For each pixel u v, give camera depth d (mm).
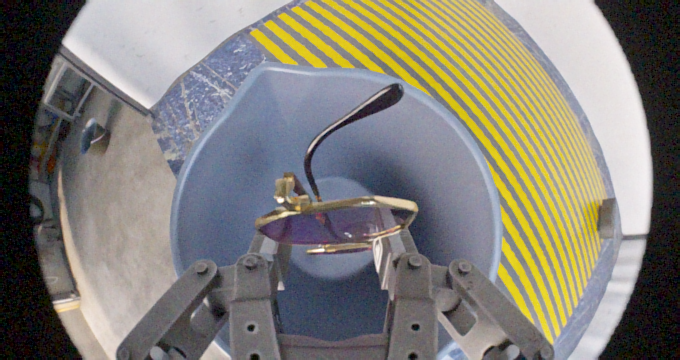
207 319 69
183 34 376
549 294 431
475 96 501
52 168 1075
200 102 472
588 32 286
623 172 414
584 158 507
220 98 474
